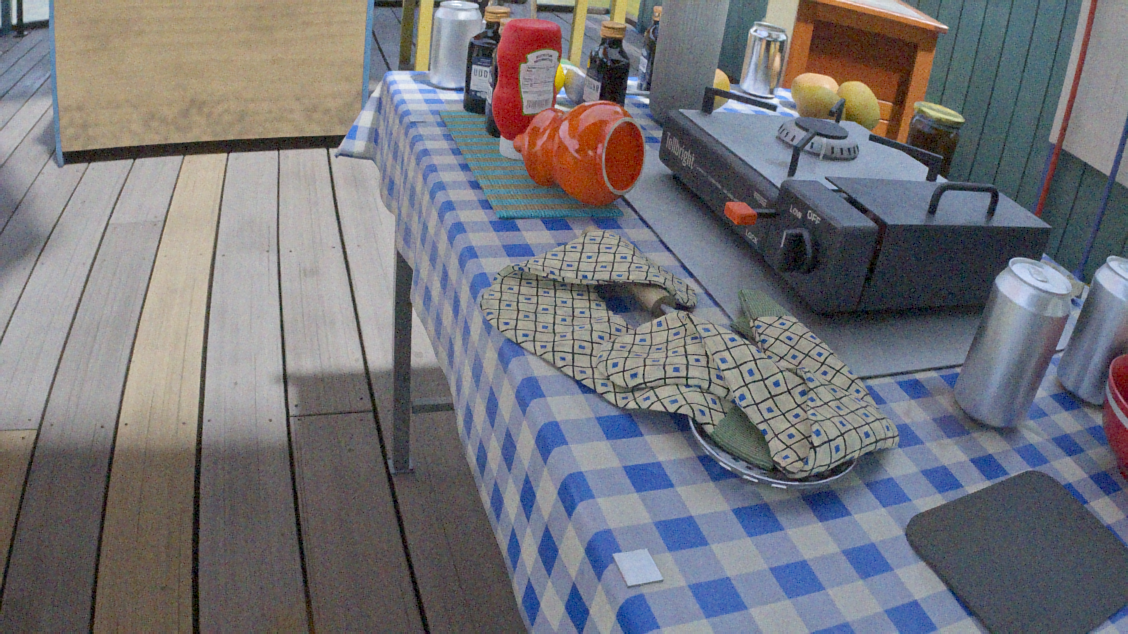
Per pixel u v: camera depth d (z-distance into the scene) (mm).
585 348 603
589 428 537
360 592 1287
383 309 2052
